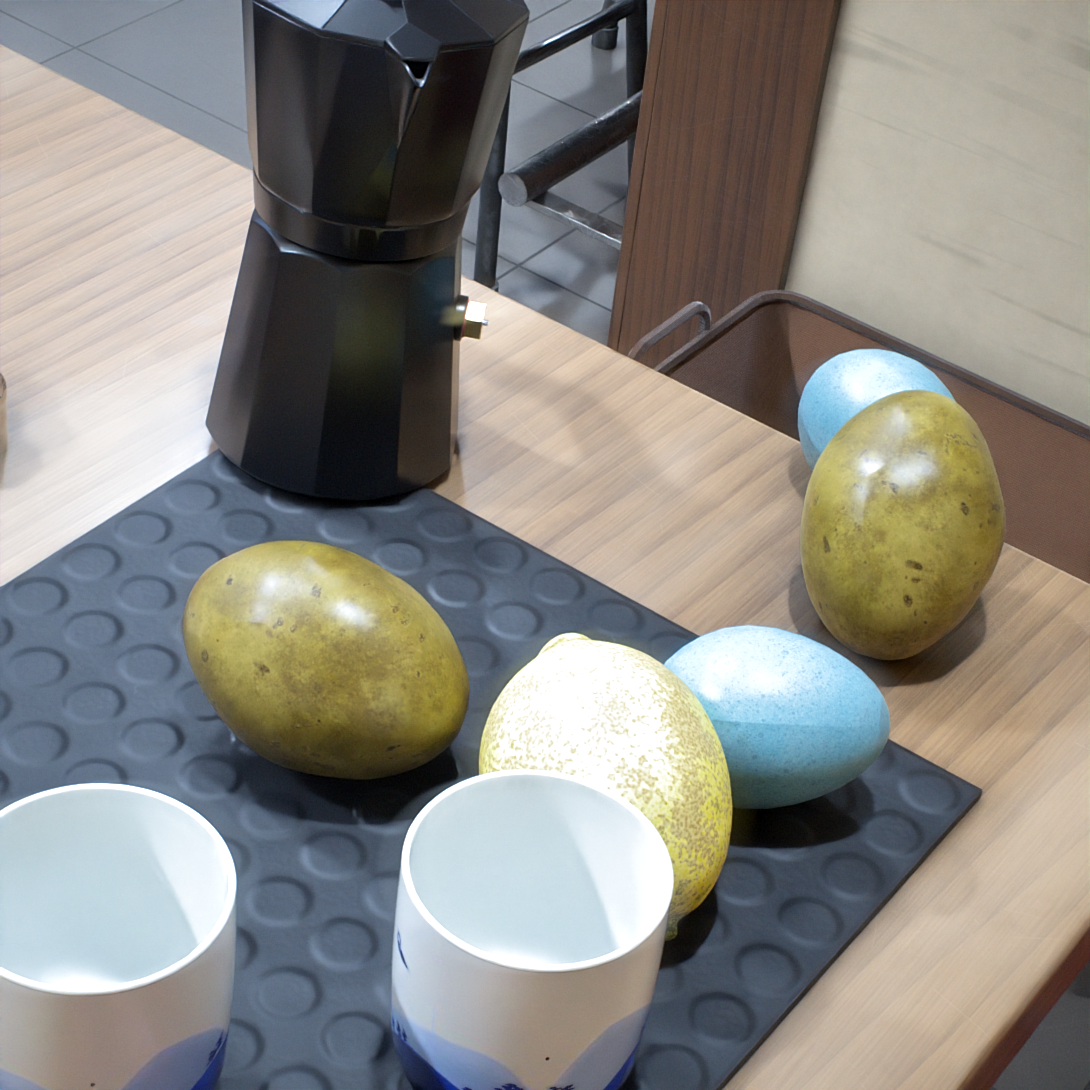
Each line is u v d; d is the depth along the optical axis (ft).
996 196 5.907
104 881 2.252
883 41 5.895
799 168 6.167
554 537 2.981
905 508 2.739
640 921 2.265
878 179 6.088
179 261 3.371
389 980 2.391
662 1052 2.356
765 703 2.504
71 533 2.893
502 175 6.895
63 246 3.369
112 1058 2.052
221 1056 2.187
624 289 6.711
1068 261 5.871
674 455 3.138
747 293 6.457
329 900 2.464
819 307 6.259
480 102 2.713
